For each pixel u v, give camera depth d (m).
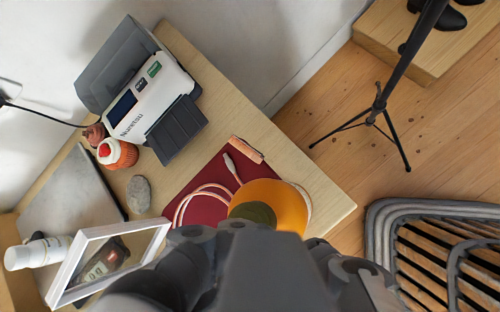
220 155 0.422
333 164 1.167
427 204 0.857
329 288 0.096
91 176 0.490
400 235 0.788
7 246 0.562
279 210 0.193
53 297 0.299
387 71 1.132
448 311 0.526
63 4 0.408
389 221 0.858
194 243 0.090
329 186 0.346
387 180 1.068
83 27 0.451
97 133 0.486
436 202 0.880
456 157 0.984
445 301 0.545
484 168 0.944
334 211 0.338
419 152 1.036
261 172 0.388
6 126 0.492
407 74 1.075
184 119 0.409
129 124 0.392
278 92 1.185
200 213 0.421
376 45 1.087
